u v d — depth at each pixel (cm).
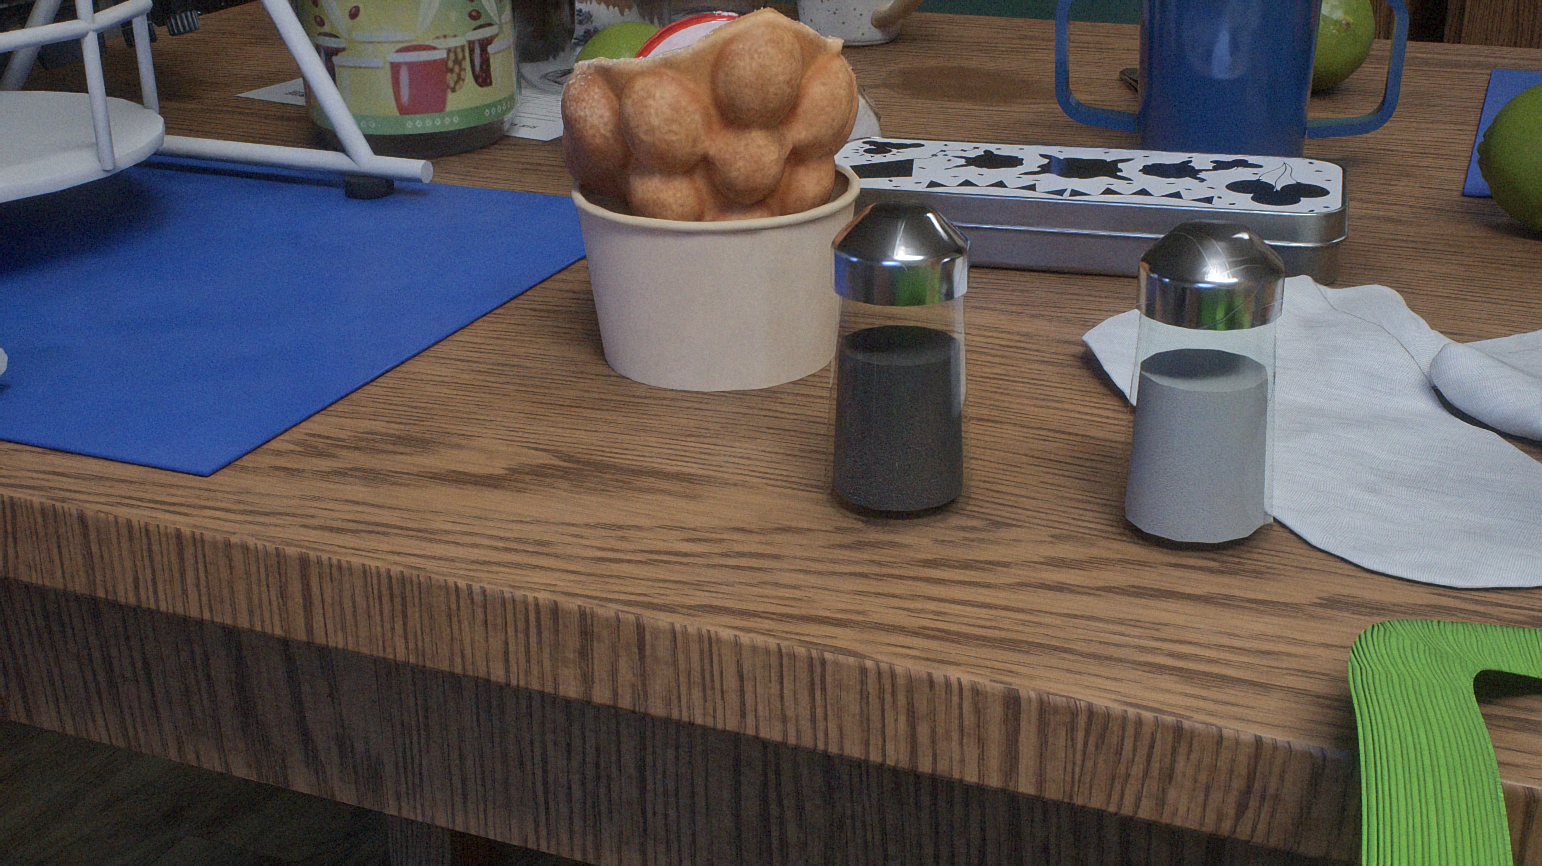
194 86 106.5
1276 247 70.4
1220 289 48.0
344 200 83.6
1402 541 50.9
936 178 75.1
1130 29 117.0
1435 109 96.6
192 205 83.3
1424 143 90.3
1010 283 72.2
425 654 51.6
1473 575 49.0
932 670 45.6
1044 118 96.2
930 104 99.5
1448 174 85.2
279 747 60.9
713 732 53.8
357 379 63.4
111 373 64.3
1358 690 38.7
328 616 52.5
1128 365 61.7
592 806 56.6
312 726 60.0
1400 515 52.3
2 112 81.5
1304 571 49.9
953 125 95.2
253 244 77.8
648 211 60.6
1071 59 109.2
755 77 57.4
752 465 56.8
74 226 80.6
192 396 62.2
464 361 65.4
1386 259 74.1
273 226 80.1
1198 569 50.1
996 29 117.7
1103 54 110.3
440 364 65.2
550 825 57.5
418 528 53.2
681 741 54.4
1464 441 56.8
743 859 55.0
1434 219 78.9
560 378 63.7
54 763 182.5
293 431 59.9
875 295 50.6
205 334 67.8
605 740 55.5
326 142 94.2
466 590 50.3
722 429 59.4
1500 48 110.0
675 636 48.1
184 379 63.7
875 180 75.0
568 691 50.1
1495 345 64.3
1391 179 84.6
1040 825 50.6
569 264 74.9
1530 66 105.4
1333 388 60.3
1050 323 67.9
